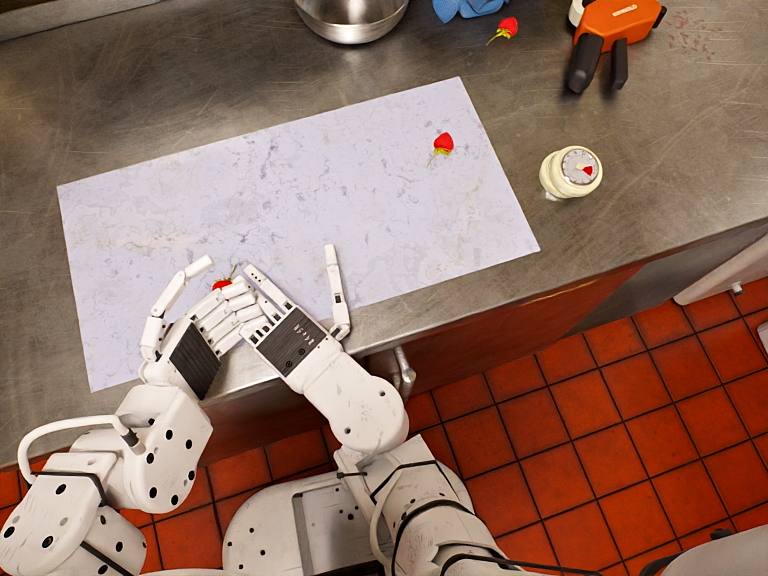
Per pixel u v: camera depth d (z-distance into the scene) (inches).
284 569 43.17
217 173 32.88
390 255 31.35
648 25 35.39
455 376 55.44
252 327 28.21
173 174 32.81
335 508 50.60
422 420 61.75
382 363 38.17
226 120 34.18
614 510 59.00
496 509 58.84
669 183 33.27
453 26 36.91
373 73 35.53
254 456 60.19
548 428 61.71
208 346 26.36
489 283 30.97
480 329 38.59
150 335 23.22
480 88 35.29
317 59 35.82
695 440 61.52
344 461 24.20
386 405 23.96
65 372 28.93
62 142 33.48
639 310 60.60
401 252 31.42
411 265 31.18
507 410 62.28
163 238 31.46
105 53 35.72
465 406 62.34
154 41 36.09
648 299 55.52
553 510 58.91
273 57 35.81
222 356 29.36
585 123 34.57
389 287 30.73
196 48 35.96
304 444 60.70
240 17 36.86
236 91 34.90
